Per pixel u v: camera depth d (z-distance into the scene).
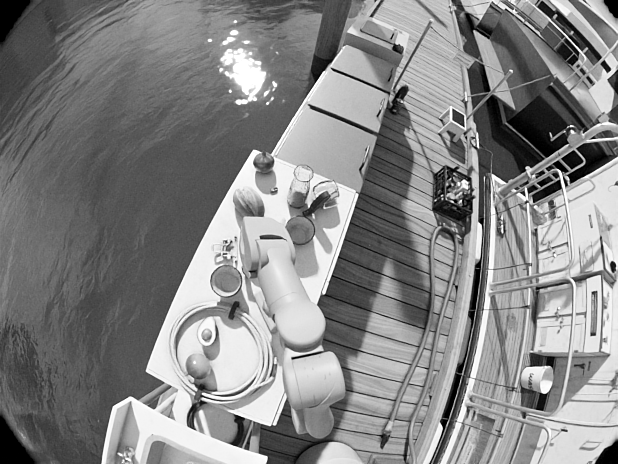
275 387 0.722
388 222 1.928
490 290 1.912
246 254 0.404
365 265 1.772
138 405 0.540
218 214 0.880
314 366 0.264
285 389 0.252
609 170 1.551
